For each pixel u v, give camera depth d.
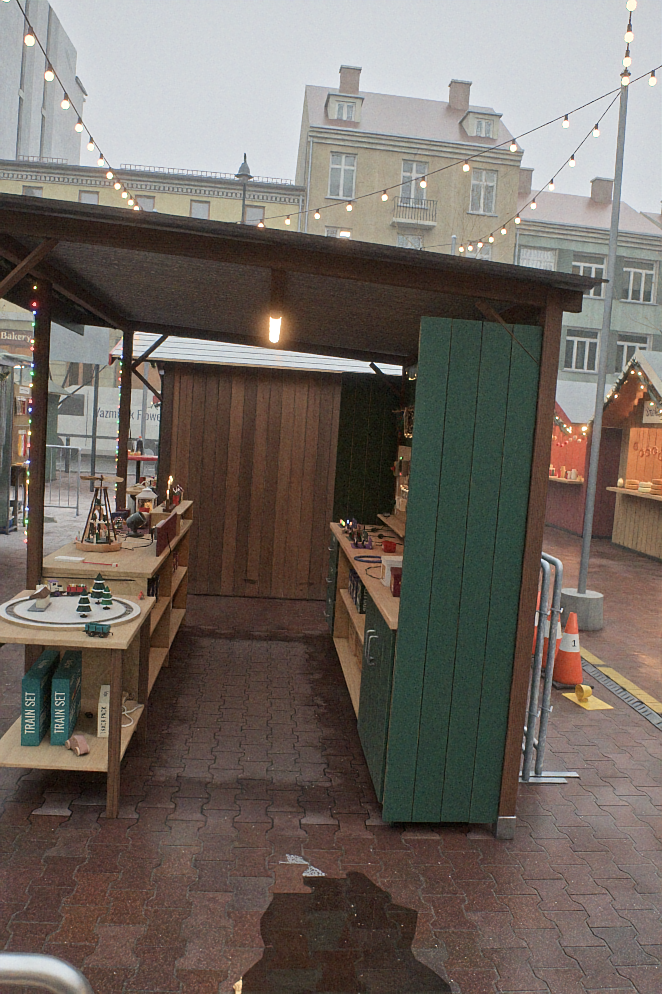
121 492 6.109
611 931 2.589
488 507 3.063
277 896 2.694
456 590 3.085
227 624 6.326
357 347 6.153
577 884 2.873
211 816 3.220
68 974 1.176
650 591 9.011
